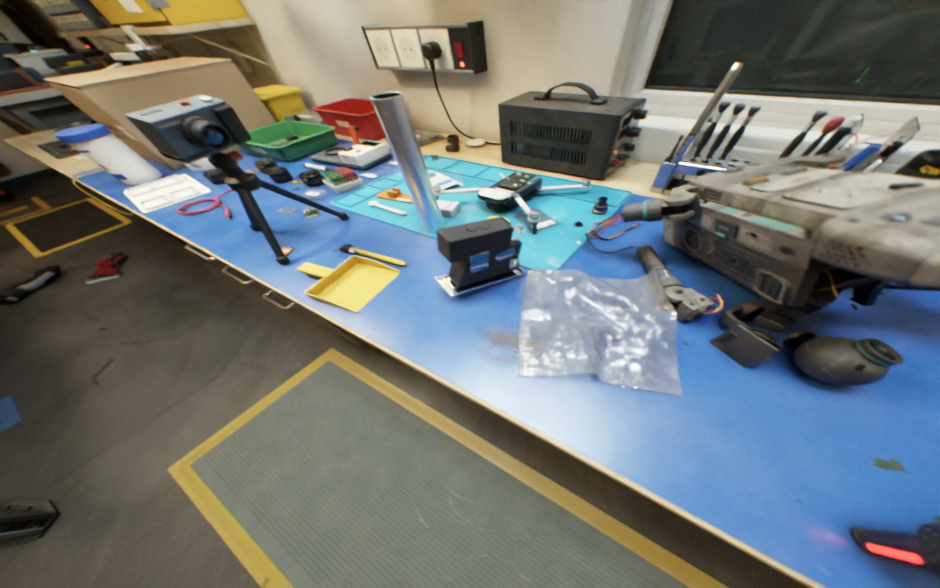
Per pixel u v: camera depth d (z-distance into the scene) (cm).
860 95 53.1
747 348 32.3
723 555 73.5
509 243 38.4
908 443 27.5
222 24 91.1
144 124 34.5
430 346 38.3
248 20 94.7
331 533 81.1
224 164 43.0
